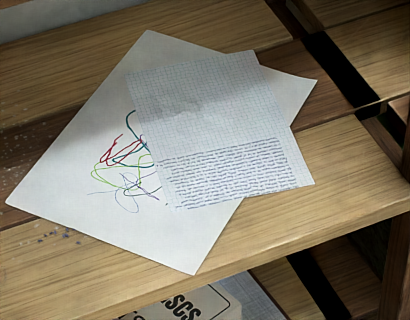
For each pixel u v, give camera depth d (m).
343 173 1.233
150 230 1.182
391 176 1.229
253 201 1.208
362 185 1.221
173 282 1.140
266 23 1.398
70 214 1.198
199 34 1.387
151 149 1.258
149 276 1.145
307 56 1.358
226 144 1.262
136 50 1.367
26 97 1.318
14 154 1.258
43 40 1.383
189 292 1.540
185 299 1.532
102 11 1.420
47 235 1.181
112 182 1.227
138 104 1.305
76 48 1.373
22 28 1.387
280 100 1.308
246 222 1.189
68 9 1.396
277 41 1.377
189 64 1.346
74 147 1.262
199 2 1.427
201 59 1.351
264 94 1.314
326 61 1.352
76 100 1.313
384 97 1.310
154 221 1.190
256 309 1.595
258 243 1.171
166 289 1.141
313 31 1.594
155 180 1.228
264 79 1.331
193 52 1.364
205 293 1.538
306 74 1.337
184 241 1.173
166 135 1.272
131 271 1.149
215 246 1.169
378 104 1.309
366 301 1.605
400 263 1.305
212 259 1.158
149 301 1.142
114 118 1.292
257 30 1.390
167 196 1.212
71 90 1.324
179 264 1.153
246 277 1.632
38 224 1.191
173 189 1.219
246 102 1.305
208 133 1.273
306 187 1.220
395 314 1.361
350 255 1.660
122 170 1.239
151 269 1.150
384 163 1.242
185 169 1.238
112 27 1.397
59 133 1.279
